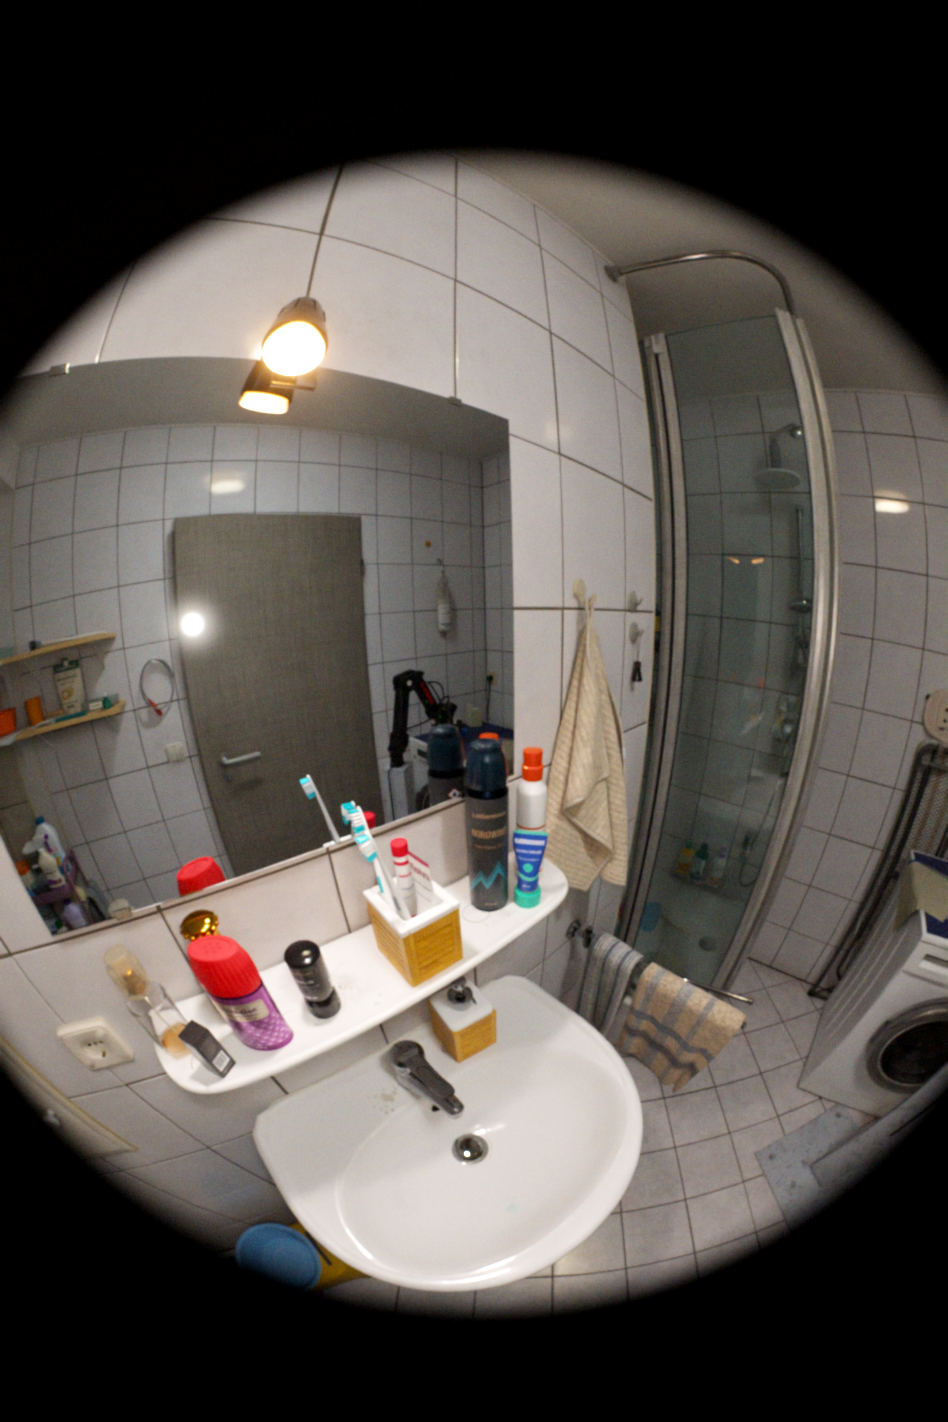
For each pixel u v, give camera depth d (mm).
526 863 494
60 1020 195
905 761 888
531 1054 557
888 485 705
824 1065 706
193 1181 284
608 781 661
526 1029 599
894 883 917
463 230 279
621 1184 294
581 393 520
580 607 626
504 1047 564
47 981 193
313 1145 354
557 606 586
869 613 910
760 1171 532
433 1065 527
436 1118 473
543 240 362
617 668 742
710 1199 505
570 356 483
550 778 645
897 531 741
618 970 731
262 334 221
